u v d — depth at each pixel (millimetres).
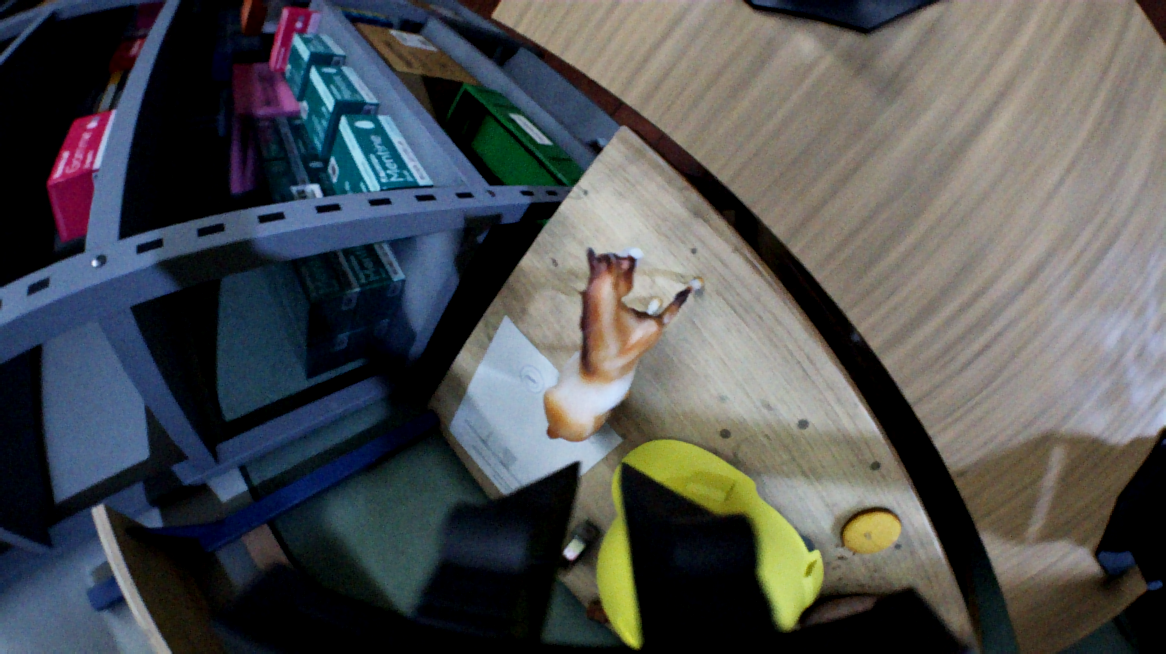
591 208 364
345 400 541
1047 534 133
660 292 351
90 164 113
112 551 103
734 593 61
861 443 278
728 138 245
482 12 1344
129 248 118
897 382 221
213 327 472
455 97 758
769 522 298
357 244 288
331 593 55
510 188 432
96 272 94
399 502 546
